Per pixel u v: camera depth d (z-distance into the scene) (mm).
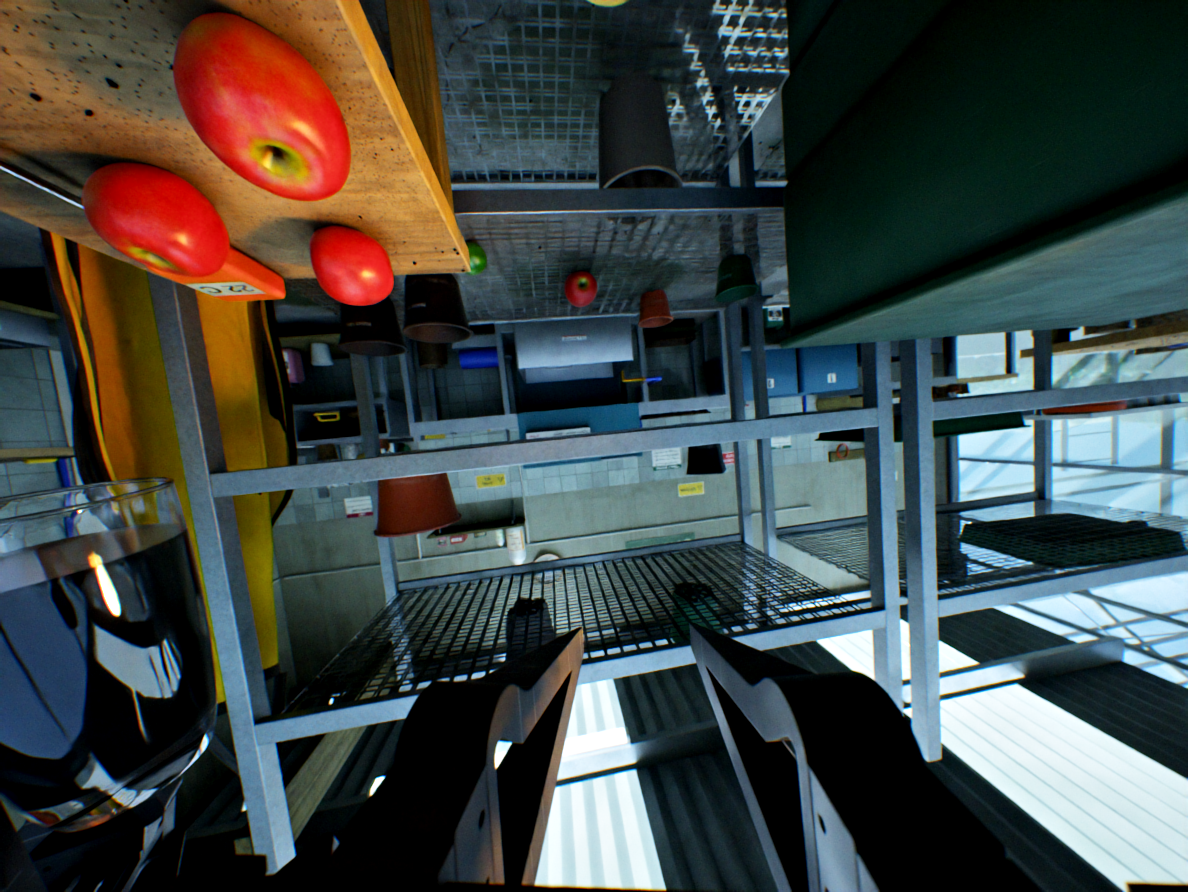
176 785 199
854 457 3456
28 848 164
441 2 725
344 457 2864
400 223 331
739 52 651
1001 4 226
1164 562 690
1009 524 1017
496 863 65
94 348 415
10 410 1520
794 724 63
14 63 176
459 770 65
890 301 312
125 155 233
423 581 956
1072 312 408
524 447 513
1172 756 1884
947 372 3551
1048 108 211
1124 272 273
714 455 801
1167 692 2263
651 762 2087
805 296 416
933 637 628
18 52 172
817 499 3456
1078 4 196
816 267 395
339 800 1898
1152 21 174
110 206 223
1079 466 2734
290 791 572
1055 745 2021
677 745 2103
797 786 84
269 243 342
